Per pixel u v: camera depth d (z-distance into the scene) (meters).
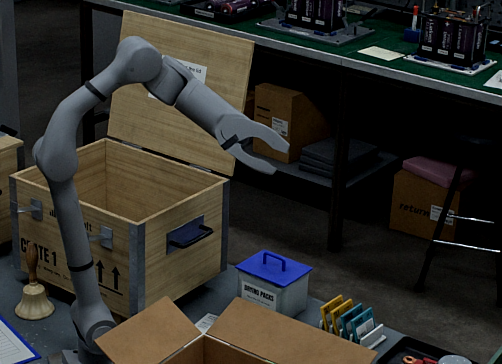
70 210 1.850
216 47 2.246
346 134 4.024
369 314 2.159
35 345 2.107
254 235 4.326
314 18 4.099
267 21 4.235
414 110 4.699
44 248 2.231
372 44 4.043
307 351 1.854
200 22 4.248
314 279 4.004
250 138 1.827
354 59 3.860
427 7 4.455
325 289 3.937
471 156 4.592
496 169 3.779
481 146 3.666
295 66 5.031
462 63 3.765
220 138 1.816
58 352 2.087
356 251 4.231
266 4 4.387
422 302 3.876
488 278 4.066
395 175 4.338
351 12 4.464
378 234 4.380
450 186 3.845
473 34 3.742
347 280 4.007
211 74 2.260
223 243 2.304
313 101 4.436
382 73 3.790
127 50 1.787
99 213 2.092
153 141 2.372
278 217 4.492
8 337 2.123
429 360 2.069
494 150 3.670
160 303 1.922
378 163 4.473
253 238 4.301
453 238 4.280
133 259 2.071
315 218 4.497
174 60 1.831
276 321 1.920
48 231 2.206
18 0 7.640
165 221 2.108
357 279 4.018
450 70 3.760
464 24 3.721
